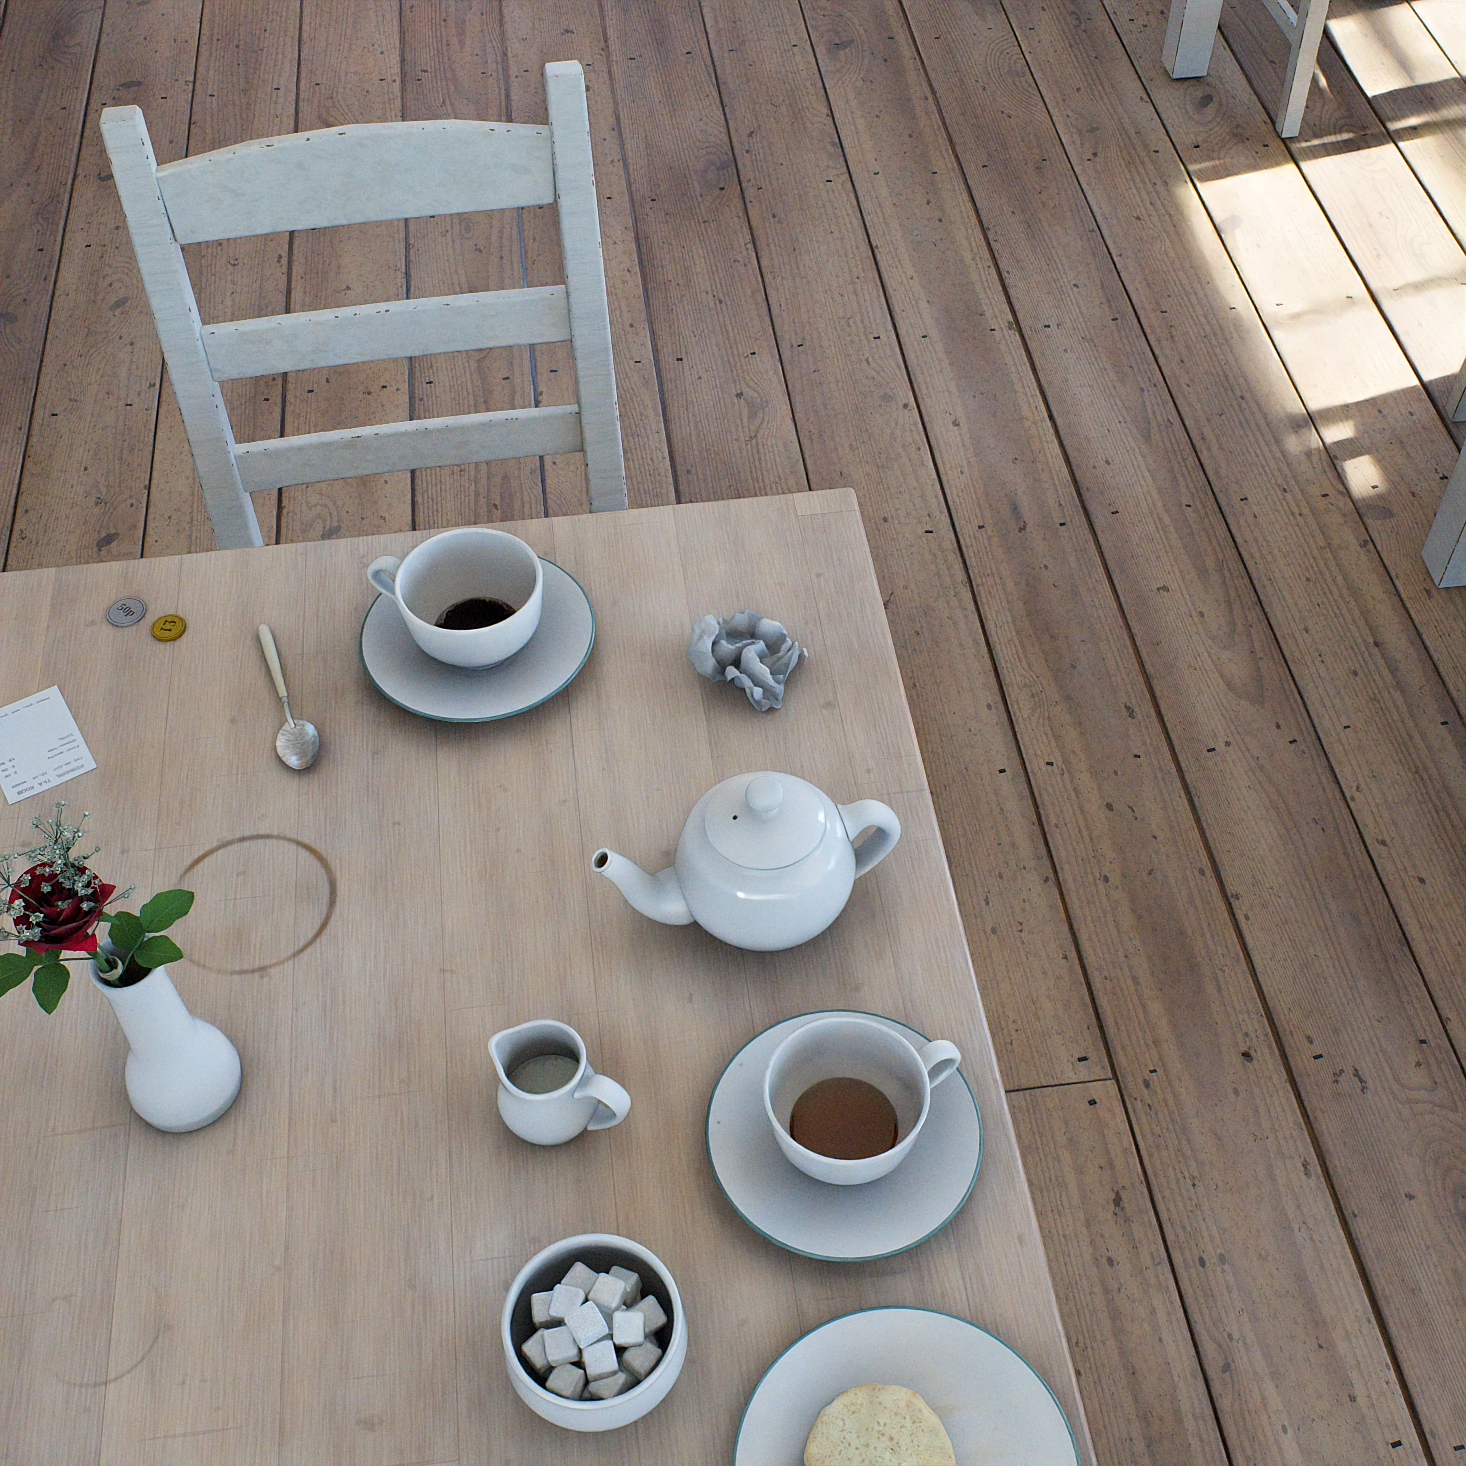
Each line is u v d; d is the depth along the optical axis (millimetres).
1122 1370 1653
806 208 2801
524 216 2800
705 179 2855
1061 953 1938
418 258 2735
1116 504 2374
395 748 1161
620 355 2583
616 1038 1025
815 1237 931
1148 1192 1772
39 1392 902
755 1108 982
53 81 3065
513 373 2561
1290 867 2003
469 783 1142
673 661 1205
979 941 1948
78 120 2989
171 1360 912
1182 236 2741
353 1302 929
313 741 1160
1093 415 2486
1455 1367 1650
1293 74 2822
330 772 1150
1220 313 2622
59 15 3202
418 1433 887
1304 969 1920
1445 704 2149
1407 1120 1807
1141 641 2221
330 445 1584
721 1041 1022
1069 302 2644
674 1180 969
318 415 2510
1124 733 2128
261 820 1126
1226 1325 1678
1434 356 2554
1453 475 2186
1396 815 2046
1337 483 2393
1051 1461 862
